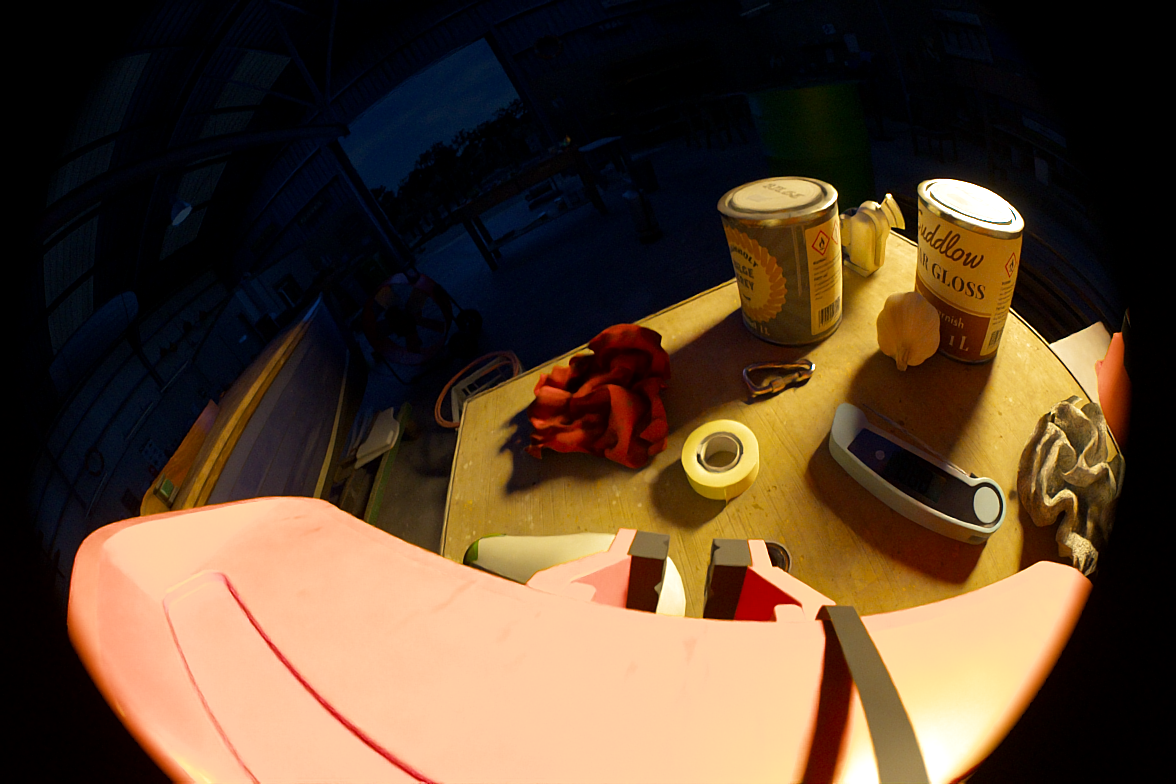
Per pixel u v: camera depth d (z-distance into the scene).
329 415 1.207
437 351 2.448
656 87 5.646
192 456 0.544
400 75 5.073
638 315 1.819
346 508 1.523
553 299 2.447
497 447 0.363
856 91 0.759
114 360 2.923
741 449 0.225
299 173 6.043
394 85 5.192
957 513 0.099
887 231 0.238
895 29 1.468
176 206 2.480
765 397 0.256
